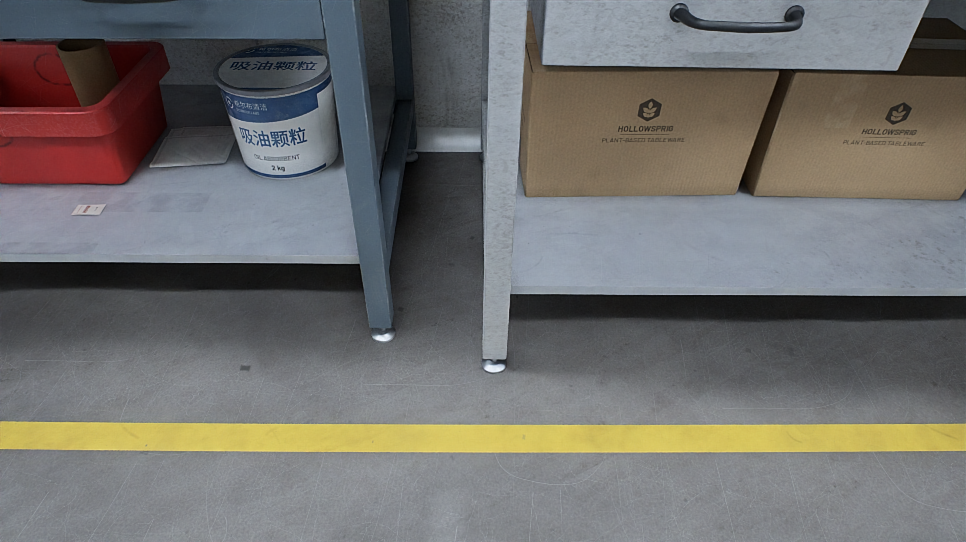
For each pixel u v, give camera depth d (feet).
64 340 3.712
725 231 3.580
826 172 3.718
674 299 4.044
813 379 3.568
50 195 3.759
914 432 3.306
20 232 3.491
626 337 3.793
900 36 2.311
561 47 2.337
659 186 3.783
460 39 4.865
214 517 2.913
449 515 2.939
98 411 3.341
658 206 3.752
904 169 3.696
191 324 3.824
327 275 4.171
